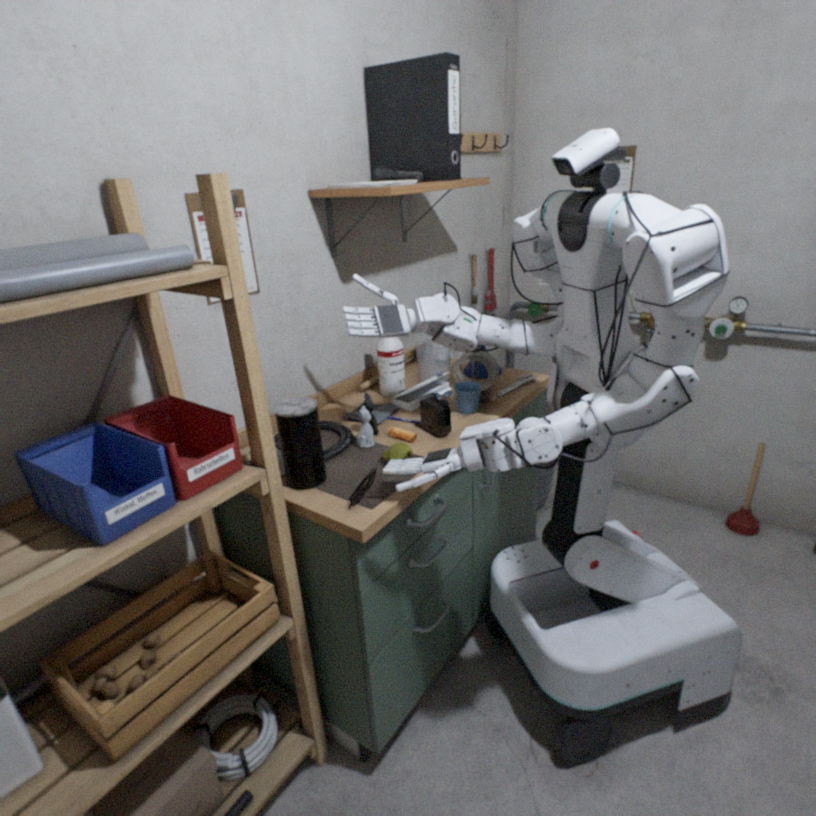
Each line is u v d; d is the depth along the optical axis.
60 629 1.214
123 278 0.853
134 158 1.140
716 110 2.012
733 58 1.933
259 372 1.067
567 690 1.398
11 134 0.966
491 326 1.397
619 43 2.109
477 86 2.137
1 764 0.950
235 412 1.486
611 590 1.493
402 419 1.610
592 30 2.145
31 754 0.982
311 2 1.425
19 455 0.991
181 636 1.260
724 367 2.308
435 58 1.479
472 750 1.559
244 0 1.272
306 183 1.529
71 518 0.947
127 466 1.079
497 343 1.411
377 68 1.584
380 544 1.252
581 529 1.423
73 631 1.239
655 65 2.069
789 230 2.016
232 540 1.495
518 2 2.260
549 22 2.220
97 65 1.053
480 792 1.456
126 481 1.105
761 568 2.172
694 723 1.602
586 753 1.497
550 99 2.320
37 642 1.179
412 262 2.018
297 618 1.318
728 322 2.096
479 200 2.325
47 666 1.073
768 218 2.038
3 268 0.802
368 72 1.605
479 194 2.315
